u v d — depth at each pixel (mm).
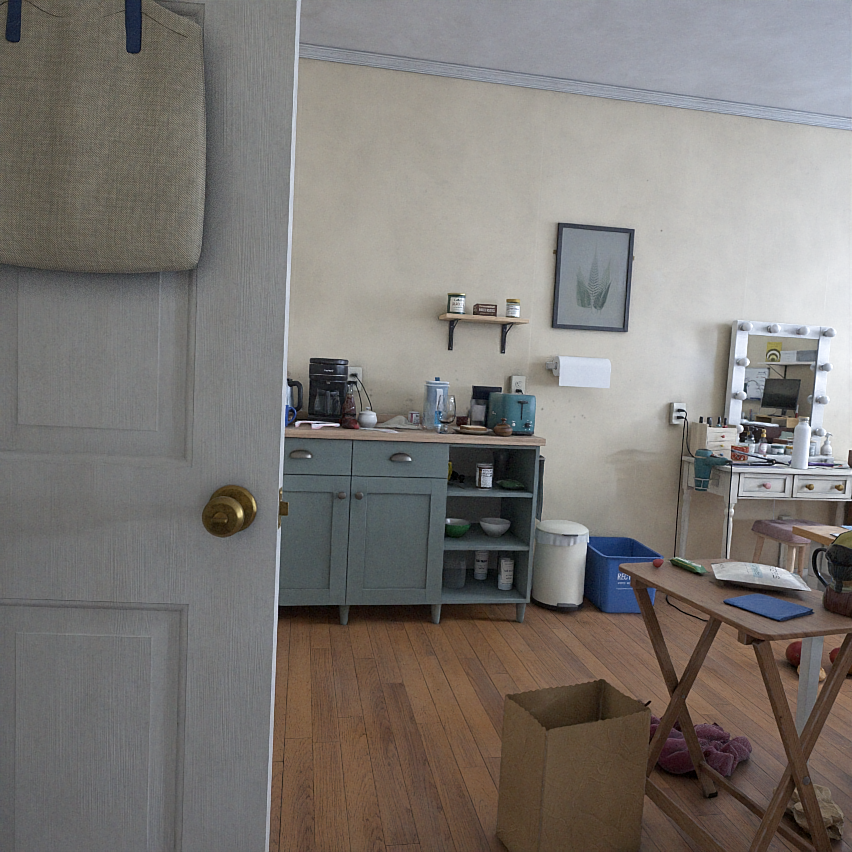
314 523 2907
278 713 2210
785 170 3720
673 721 1783
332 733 2106
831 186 3777
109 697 950
